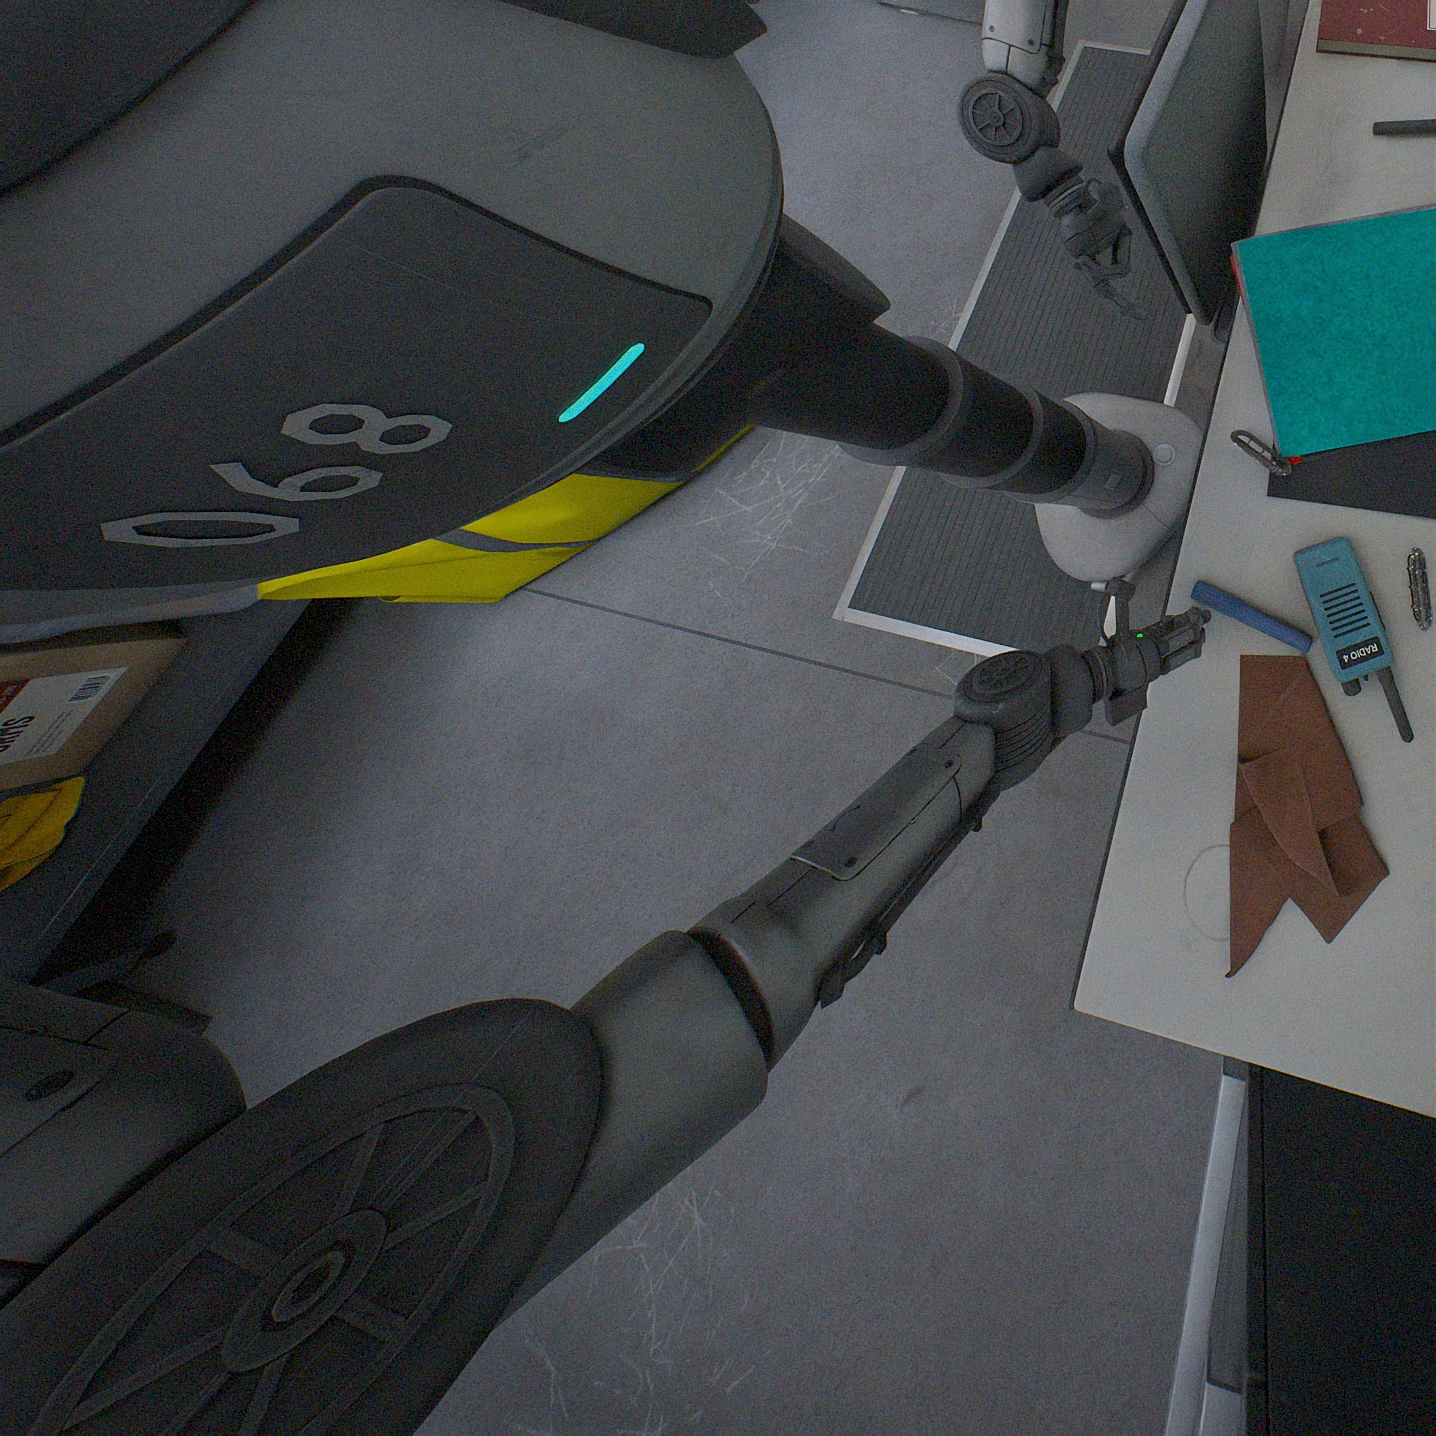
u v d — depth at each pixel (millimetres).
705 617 1170
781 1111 904
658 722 1102
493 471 133
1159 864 412
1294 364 536
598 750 1087
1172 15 566
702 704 1113
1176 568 487
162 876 1026
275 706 1122
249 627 1029
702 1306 831
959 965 965
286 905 1008
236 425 97
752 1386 803
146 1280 99
